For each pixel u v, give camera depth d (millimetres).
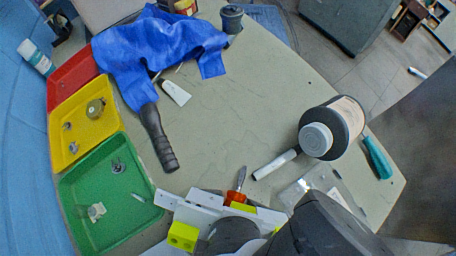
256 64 392
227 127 328
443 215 308
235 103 349
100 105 331
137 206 264
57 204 252
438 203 350
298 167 294
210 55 399
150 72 379
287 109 342
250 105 347
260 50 412
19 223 136
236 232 135
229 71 384
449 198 306
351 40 1331
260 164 298
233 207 168
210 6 507
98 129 326
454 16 1361
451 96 363
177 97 349
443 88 406
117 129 286
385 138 809
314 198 62
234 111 342
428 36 1994
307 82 371
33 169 229
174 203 184
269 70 384
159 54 380
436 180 393
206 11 493
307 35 1609
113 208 259
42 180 243
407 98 650
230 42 394
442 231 287
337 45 1562
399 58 1557
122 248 231
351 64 1452
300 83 369
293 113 338
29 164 223
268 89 362
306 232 53
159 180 287
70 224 208
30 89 305
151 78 371
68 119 338
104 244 229
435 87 454
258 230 153
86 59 425
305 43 1552
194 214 162
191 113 341
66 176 248
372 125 958
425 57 1646
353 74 1397
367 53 1541
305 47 1526
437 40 1969
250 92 360
